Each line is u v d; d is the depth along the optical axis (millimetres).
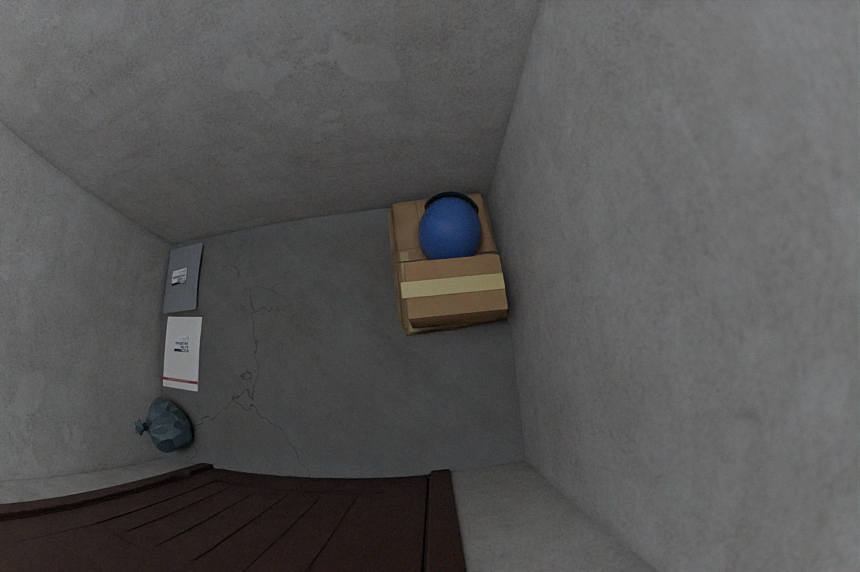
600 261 482
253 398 1059
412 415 1060
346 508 711
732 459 197
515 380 1096
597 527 453
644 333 375
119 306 863
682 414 289
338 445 1024
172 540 370
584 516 513
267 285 1183
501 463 1013
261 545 460
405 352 1121
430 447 1030
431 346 1128
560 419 692
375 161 974
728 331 225
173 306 1128
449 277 909
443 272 913
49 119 317
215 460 978
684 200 272
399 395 1079
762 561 105
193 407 1033
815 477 89
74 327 609
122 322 872
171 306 1128
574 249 573
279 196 1070
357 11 462
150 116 536
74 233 616
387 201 1227
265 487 828
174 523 446
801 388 129
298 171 954
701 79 194
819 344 115
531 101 651
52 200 488
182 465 902
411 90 704
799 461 113
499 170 1035
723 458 210
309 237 1241
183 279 1151
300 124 753
